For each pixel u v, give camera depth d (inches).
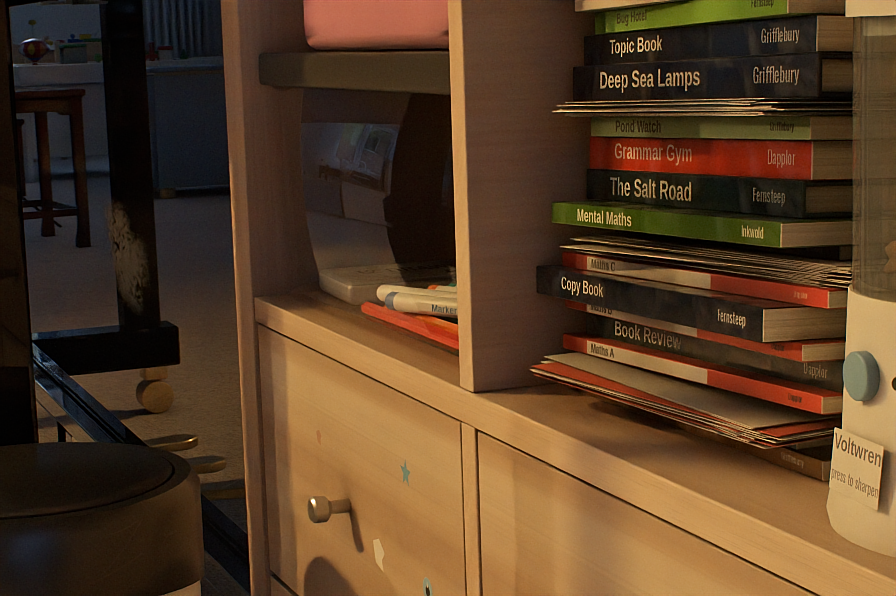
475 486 31.66
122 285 67.80
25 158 86.86
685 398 26.81
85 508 36.48
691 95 27.32
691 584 24.65
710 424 25.80
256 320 43.94
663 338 28.87
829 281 24.59
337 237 44.65
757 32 25.76
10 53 43.24
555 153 31.40
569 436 27.86
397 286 39.20
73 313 78.31
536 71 31.05
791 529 22.34
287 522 43.10
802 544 21.87
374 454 36.66
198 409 58.30
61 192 78.42
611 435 27.80
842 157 25.07
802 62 24.61
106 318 71.43
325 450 39.75
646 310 27.59
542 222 31.48
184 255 58.22
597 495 27.14
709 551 24.10
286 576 43.60
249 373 44.74
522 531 29.92
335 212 44.54
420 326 36.49
